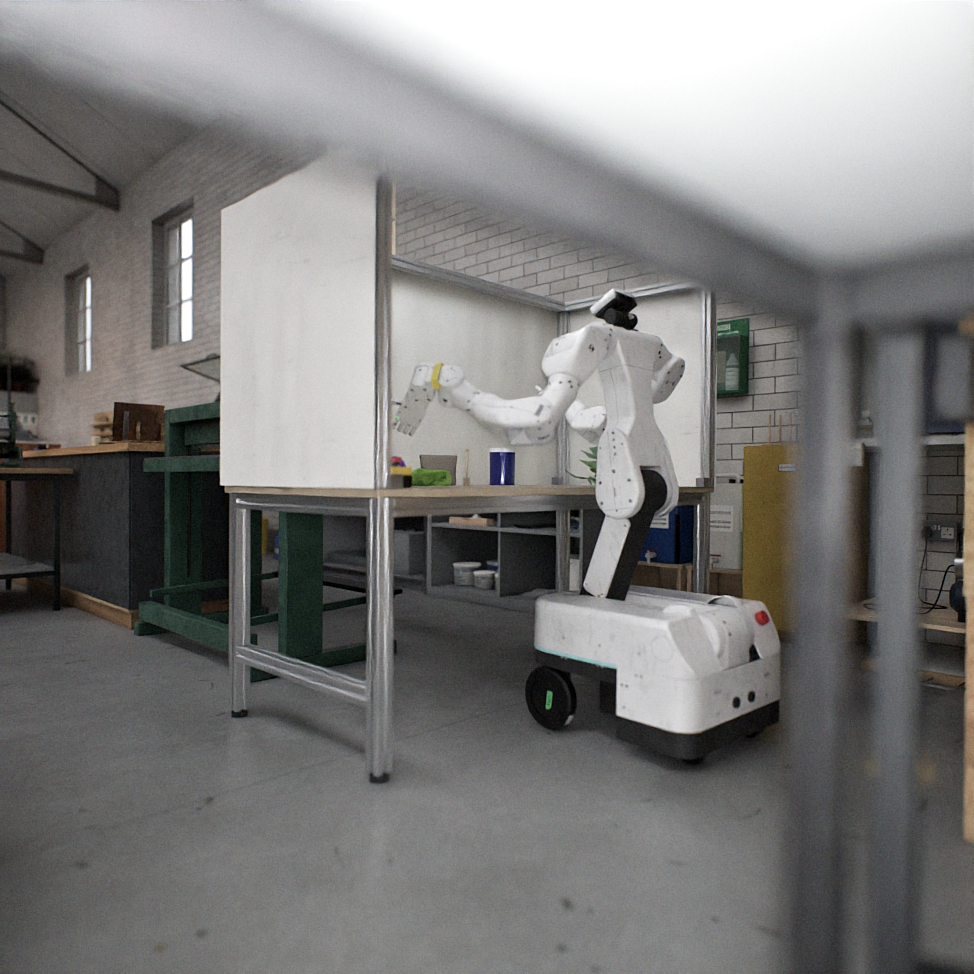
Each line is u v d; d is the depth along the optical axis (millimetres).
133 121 9034
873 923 631
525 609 4128
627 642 1959
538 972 1112
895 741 618
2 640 3341
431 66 242
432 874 1386
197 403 8798
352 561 5558
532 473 3358
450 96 248
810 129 292
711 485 2956
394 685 2652
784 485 3347
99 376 11253
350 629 3633
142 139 9302
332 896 1311
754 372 3925
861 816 1637
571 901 1300
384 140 230
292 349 2010
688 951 1164
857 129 292
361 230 1790
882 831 626
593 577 2301
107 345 10997
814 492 478
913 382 608
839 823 474
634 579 4081
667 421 3119
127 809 1649
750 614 2140
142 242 10009
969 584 1517
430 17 223
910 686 610
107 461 3789
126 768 1881
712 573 3960
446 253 5653
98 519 3889
